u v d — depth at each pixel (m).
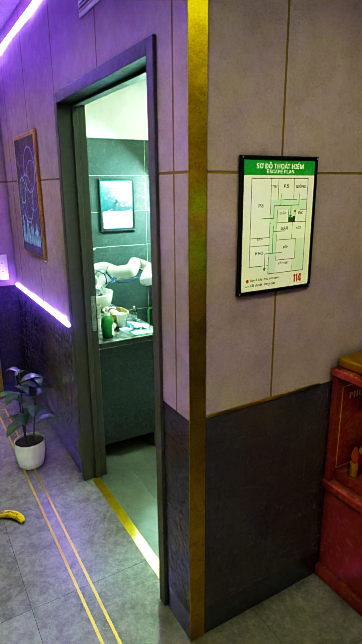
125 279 4.321
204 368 1.557
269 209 1.534
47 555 2.279
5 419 3.618
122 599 2.033
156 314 1.659
